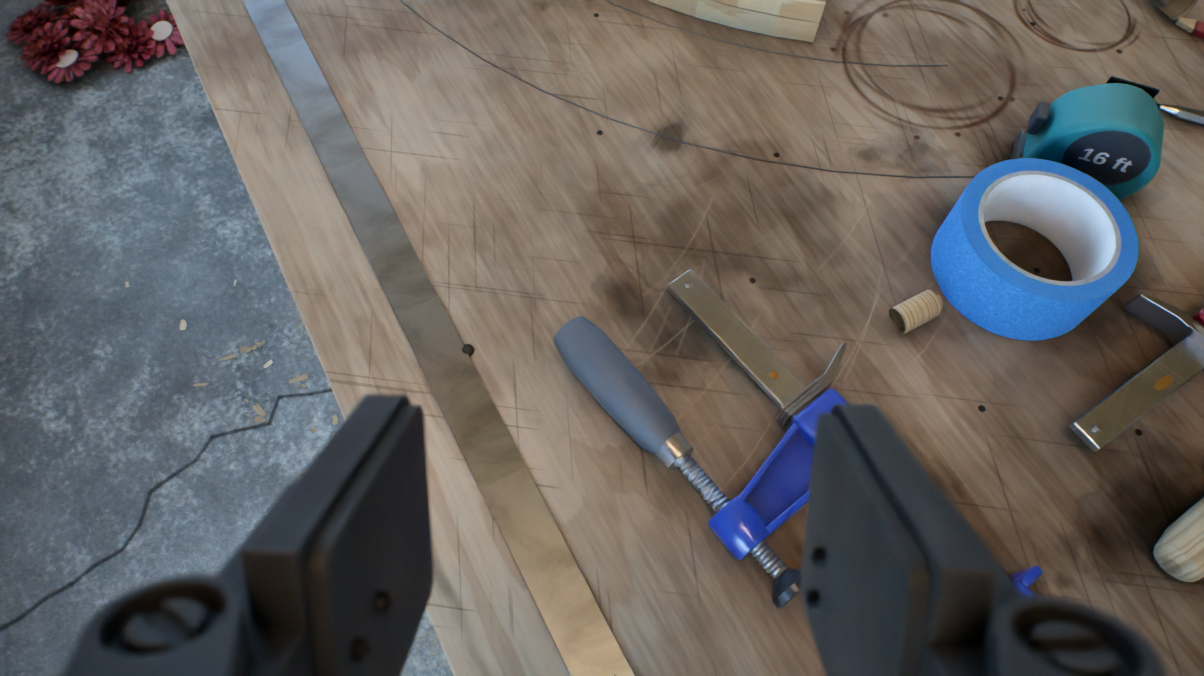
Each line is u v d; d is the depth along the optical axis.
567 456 0.458
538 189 0.544
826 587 0.103
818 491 0.108
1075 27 0.627
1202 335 0.474
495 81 0.588
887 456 0.092
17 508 1.298
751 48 0.609
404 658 0.103
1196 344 0.479
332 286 0.505
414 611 0.107
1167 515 0.449
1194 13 0.637
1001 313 0.482
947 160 0.563
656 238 0.527
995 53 0.612
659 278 0.513
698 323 0.499
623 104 0.580
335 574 0.077
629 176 0.550
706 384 0.480
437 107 0.575
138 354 1.428
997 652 0.066
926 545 0.075
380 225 0.526
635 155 0.559
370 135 0.562
